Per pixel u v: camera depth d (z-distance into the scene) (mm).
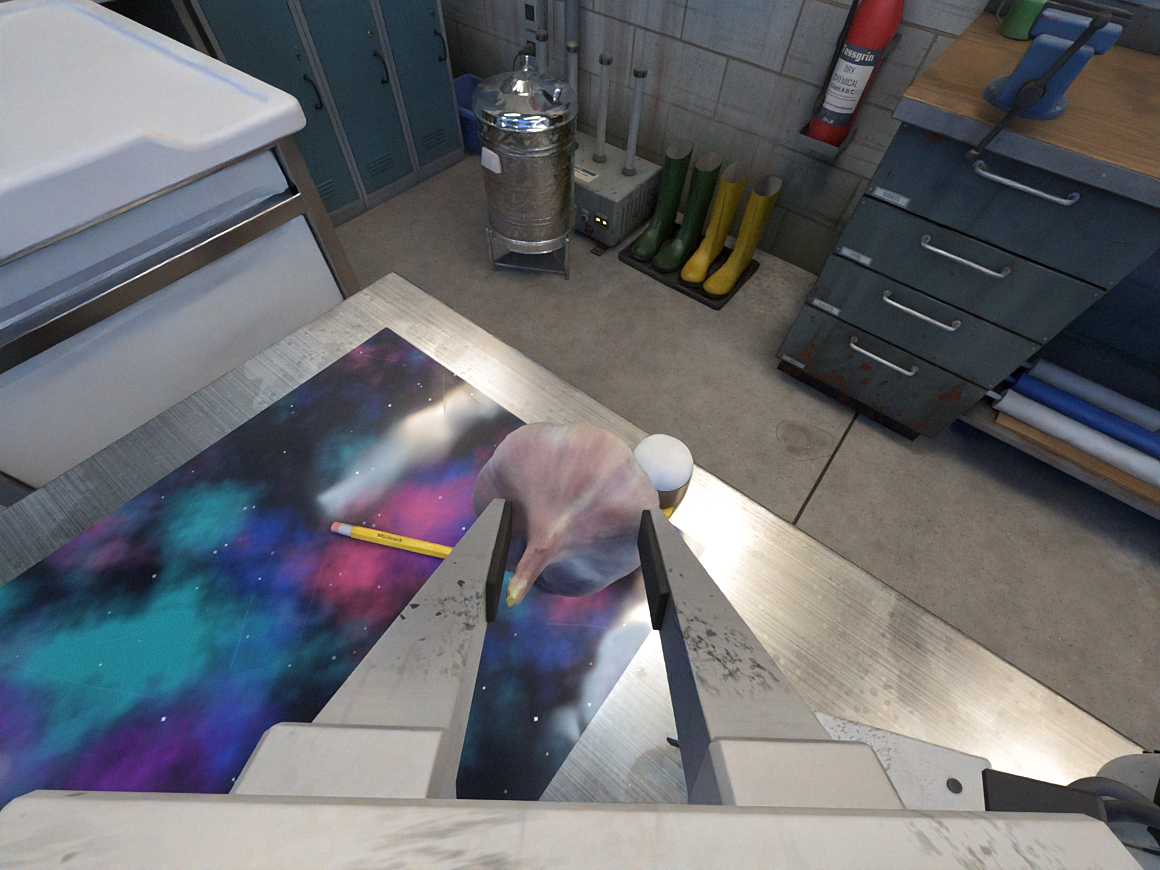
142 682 348
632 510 135
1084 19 763
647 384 1671
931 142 1018
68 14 682
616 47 1923
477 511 145
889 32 1337
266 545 407
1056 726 362
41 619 368
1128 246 939
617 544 136
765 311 1902
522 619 384
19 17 668
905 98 964
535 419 492
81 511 417
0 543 399
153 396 624
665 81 1894
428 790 62
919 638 392
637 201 1971
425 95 2046
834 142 1573
